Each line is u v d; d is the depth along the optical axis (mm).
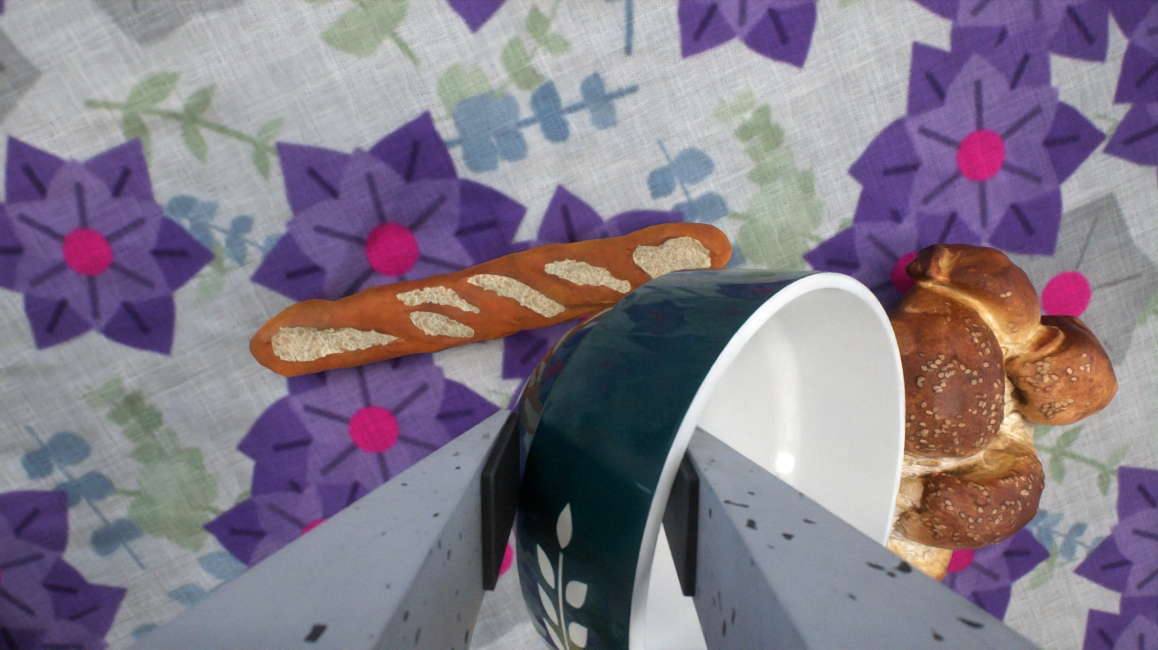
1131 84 270
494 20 247
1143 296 288
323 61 246
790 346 164
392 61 247
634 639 81
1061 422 235
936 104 266
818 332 151
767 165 265
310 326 239
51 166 245
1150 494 307
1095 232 281
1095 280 285
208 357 263
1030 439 249
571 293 242
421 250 261
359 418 272
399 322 240
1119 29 266
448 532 61
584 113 256
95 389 262
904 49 261
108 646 283
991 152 271
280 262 258
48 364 259
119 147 246
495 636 296
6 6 235
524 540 106
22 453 265
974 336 220
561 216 263
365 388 270
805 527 59
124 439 267
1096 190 278
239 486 274
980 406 214
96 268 253
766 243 271
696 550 80
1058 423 236
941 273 238
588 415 99
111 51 240
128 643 283
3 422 262
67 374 260
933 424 218
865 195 271
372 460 276
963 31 261
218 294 259
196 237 254
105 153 246
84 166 246
